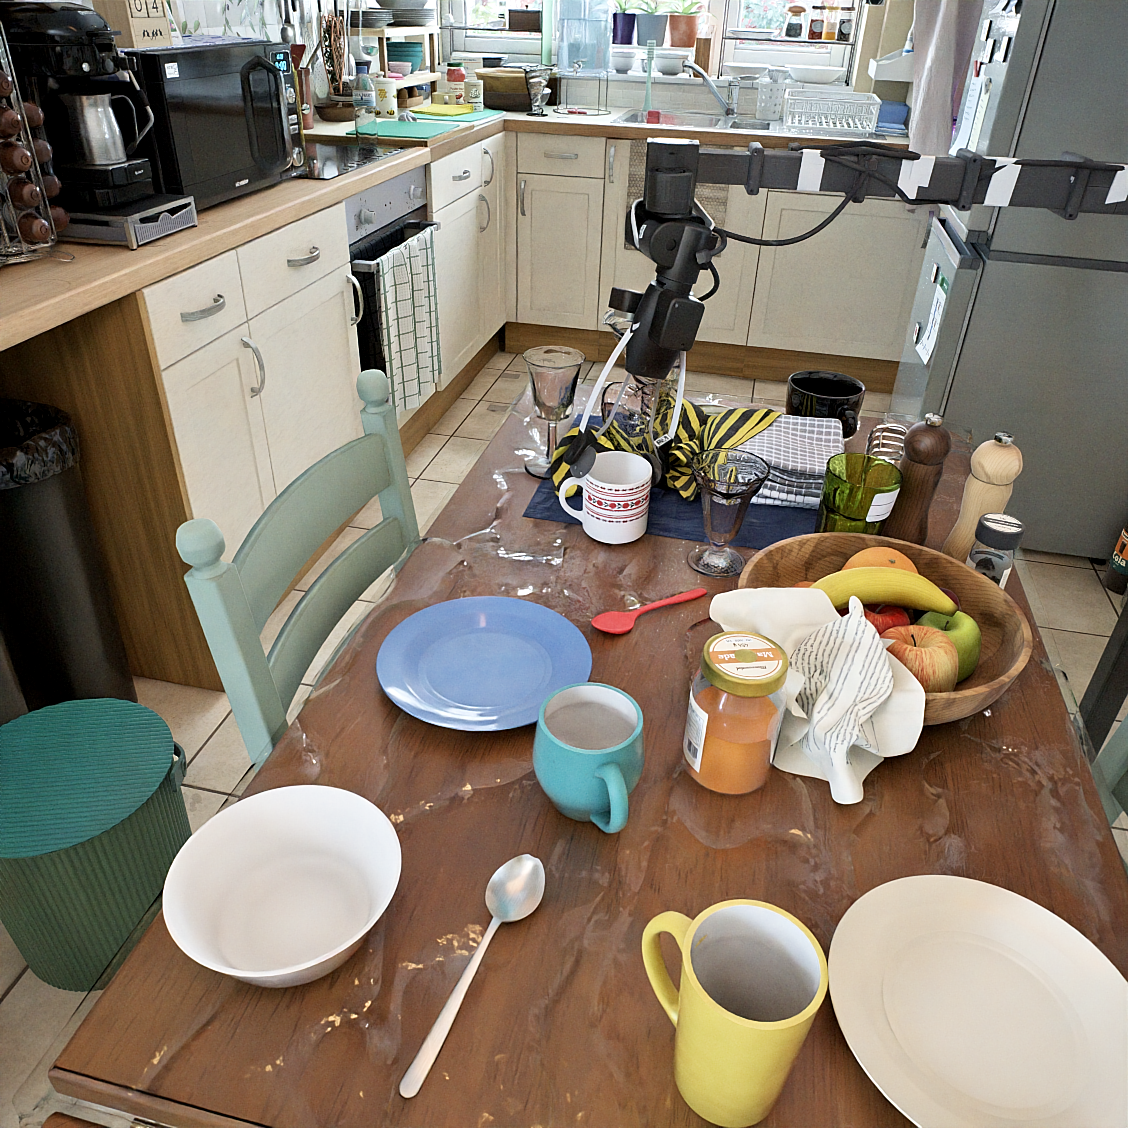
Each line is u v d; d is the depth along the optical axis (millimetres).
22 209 1387
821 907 648
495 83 3369
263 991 581
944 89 2847
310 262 1951
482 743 779
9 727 1359
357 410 2381
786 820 716
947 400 2326
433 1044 552
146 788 1264
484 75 3371
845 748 708
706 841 696
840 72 3525
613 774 644
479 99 3197
